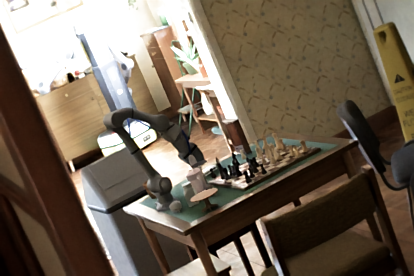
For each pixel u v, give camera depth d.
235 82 7.094
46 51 10.952
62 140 10.597
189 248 5.223
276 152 4.554
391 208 5.791
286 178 4.316
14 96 1.281
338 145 4.455
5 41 1.277
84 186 5.804
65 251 1.313
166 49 10.362
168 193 4.610
